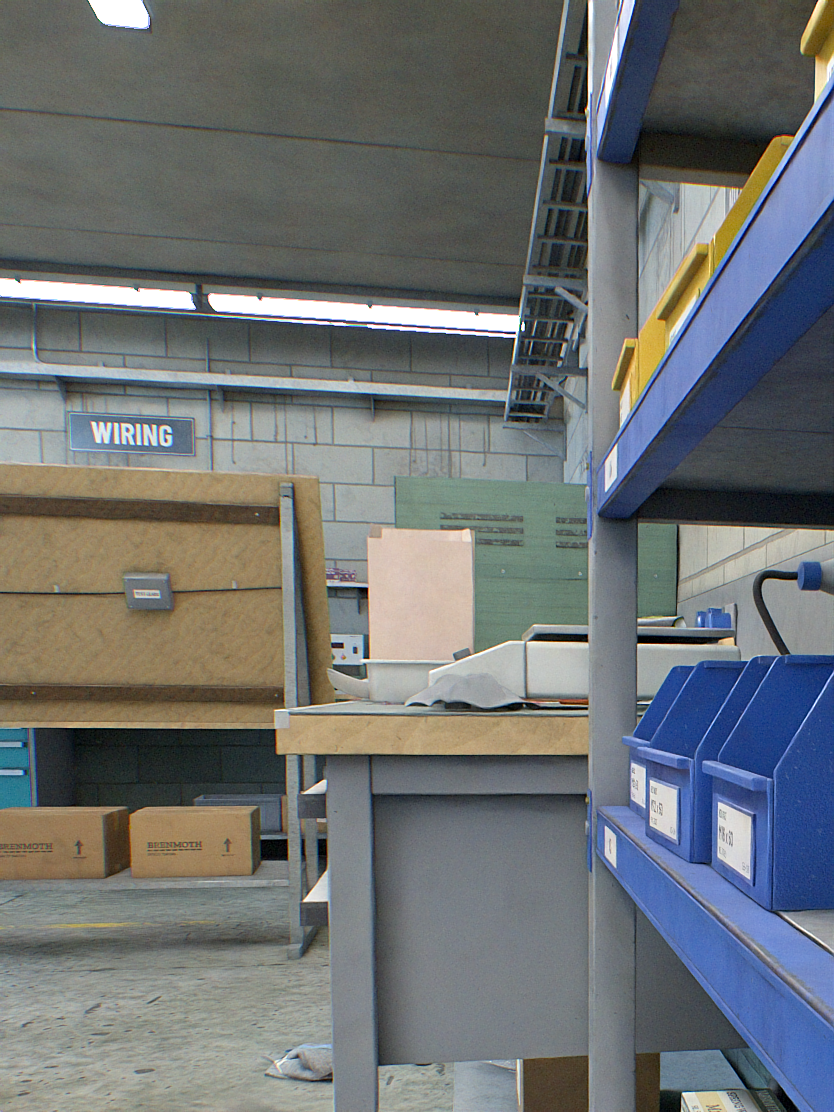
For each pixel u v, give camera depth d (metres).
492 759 1.261
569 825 1.325
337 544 6.930
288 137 4.507
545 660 1.419
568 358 6.111
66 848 4.358
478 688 1.275
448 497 3.204
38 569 4.330
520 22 3.701
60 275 5.857
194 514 4.296
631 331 1.131
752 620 2.401
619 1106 1.199
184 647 4.582
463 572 2.591
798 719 0.759
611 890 1.177
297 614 4.540
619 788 1.169
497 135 4.461
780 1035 0.488
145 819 4.397
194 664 4.626
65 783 6.525
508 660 1.410
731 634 1.469
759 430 0.888
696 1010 1.373
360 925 1.250
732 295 0.562
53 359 6.554
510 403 6.424
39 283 5.853
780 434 0.901
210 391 6.722
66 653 4.518
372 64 3.962
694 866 0.774
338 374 6.845
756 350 0.576
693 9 0.912
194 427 6.719
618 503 1.056
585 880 1.334
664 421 0.746
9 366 6.361
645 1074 2.119
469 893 1.310
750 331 0.546
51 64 3.988
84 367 6.431
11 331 6.502
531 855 1.320
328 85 4.105
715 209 2.817
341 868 1.241
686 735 0.922
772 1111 1.094
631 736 1.167
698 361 0.644
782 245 0.473
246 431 6.778
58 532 4.270
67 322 6.550
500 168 4.744
